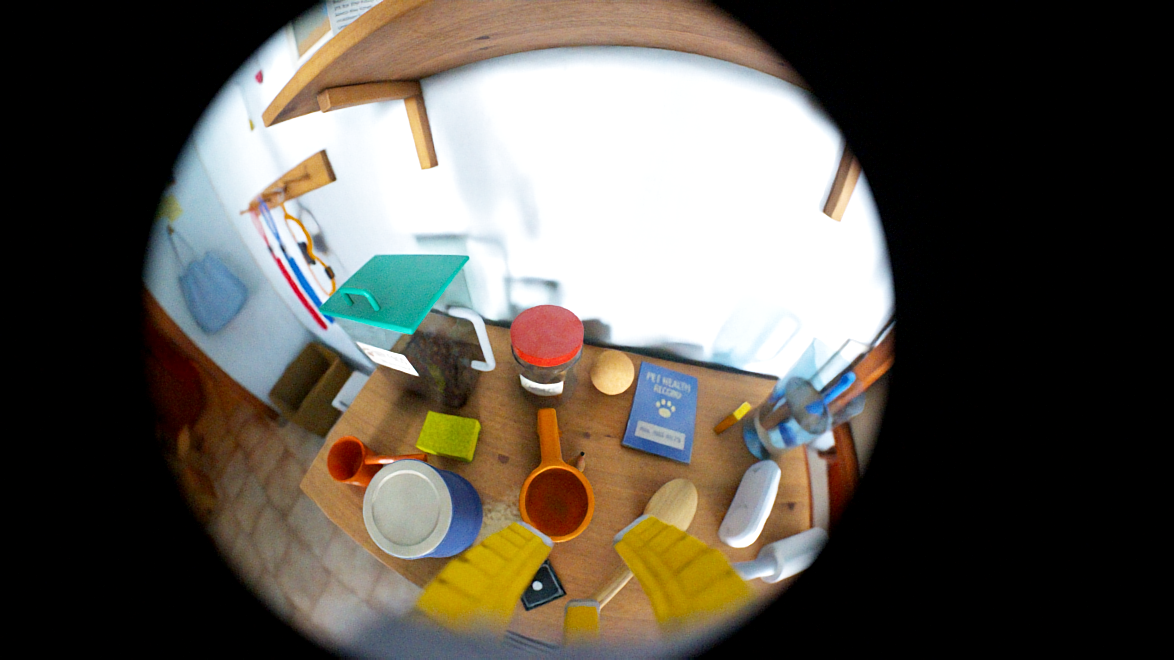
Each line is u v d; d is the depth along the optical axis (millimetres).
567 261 342
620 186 241
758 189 169
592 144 218
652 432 297
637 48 127
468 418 330
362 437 338
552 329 293
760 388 306
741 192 182
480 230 354
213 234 622
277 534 666
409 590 597
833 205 116
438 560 214
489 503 266
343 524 237
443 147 271
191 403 1080
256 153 349
